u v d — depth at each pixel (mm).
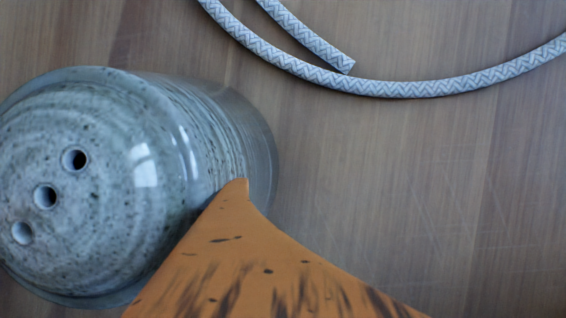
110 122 70
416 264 144
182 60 147
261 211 131
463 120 140
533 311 141
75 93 72
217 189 84
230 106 115
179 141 76
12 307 157
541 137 138
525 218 140
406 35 140
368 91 138
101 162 69
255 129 125
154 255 74
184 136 77
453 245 142
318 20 143
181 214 76
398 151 142
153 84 80
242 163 102
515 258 141
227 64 146
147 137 72
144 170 70
